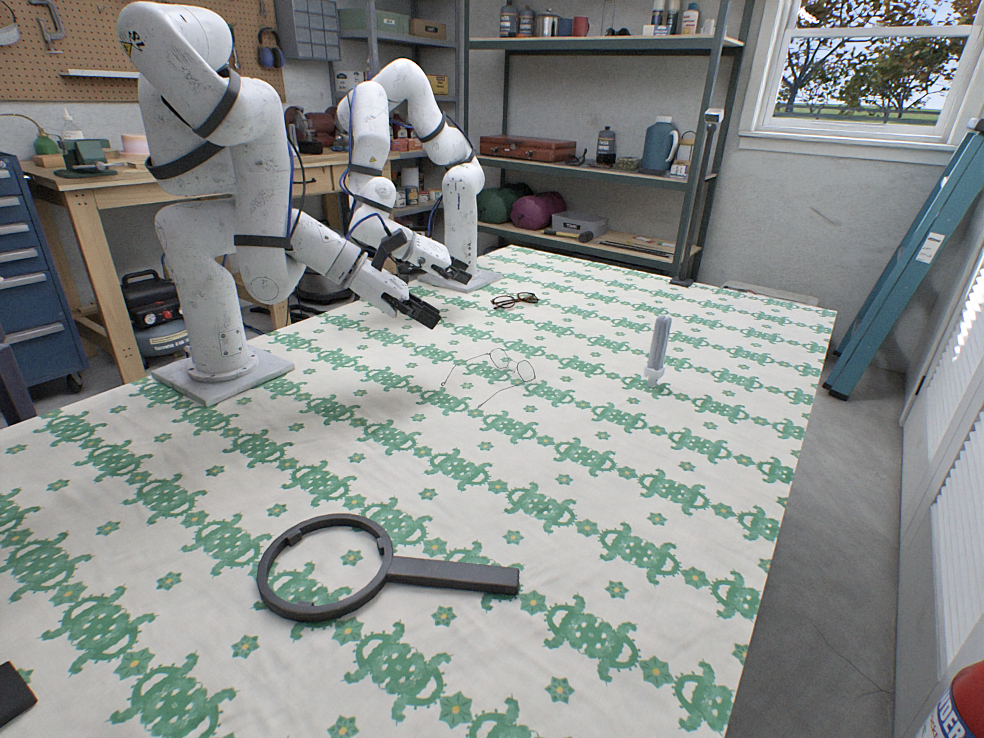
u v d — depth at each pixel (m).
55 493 0.742
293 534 0.673
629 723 0.499
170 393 0.989
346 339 1.228
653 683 0.534
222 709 0.496
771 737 1.176
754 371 1.162
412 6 3.677
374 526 0.691
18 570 0.626
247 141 0.788
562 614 0.601
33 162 2.234
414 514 0.733
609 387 1.073
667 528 0.727
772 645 1.375
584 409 0.995
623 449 0.886
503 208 3.383
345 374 1.079
